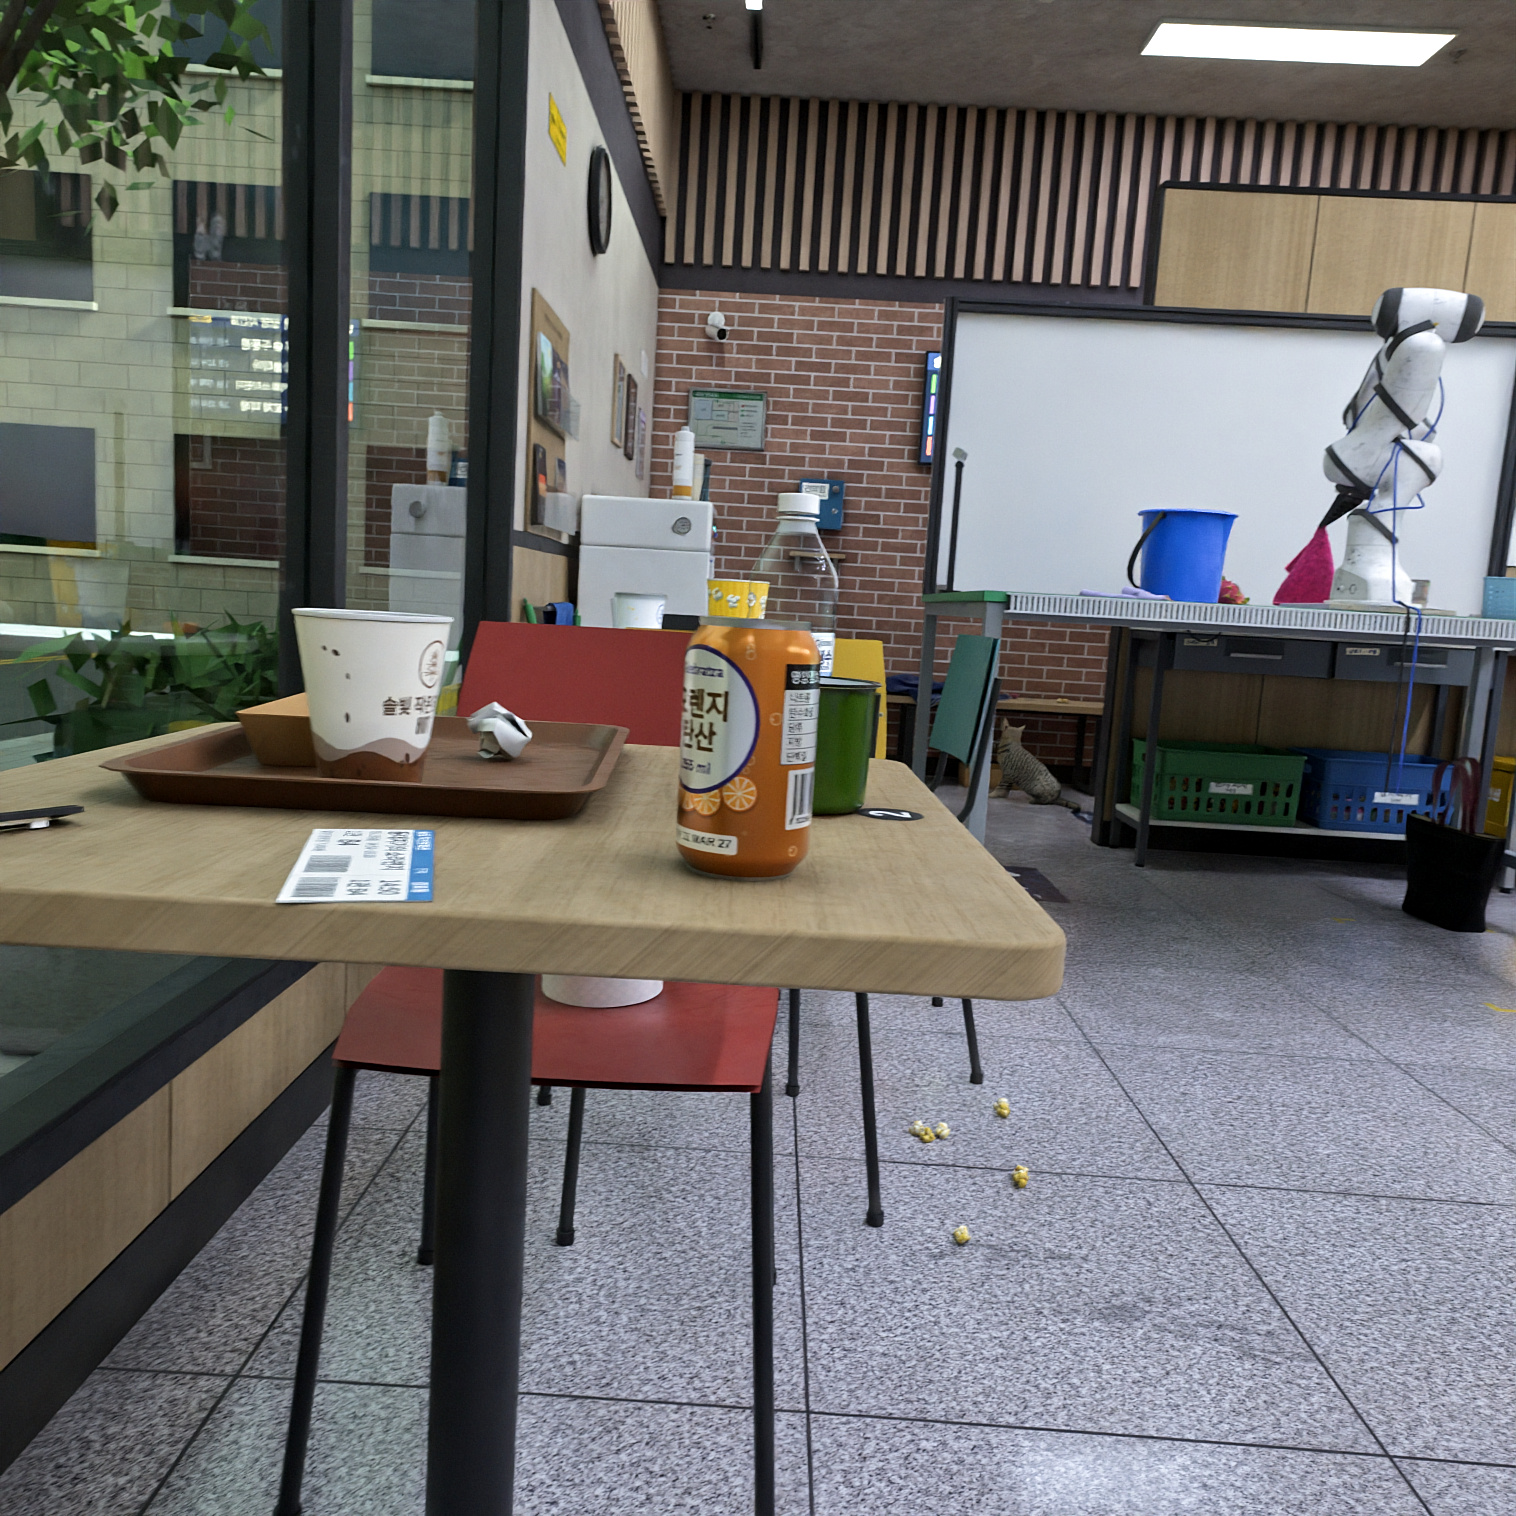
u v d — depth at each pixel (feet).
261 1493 3.811
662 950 1.642
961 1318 4.953
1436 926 12.264
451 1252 2.647
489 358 9.886
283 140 6.095
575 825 2.286
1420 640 9.232
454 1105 2.610
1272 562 13.250
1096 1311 5.065
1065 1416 4.392
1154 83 18.658
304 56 6.046
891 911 1.775
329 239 6.148
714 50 18.373
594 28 12.836
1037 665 20.982
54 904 1.636
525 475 10.664
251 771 2.627
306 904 1.639
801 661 1.875
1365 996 9.728
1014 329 13.035
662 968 1.645
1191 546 11.350
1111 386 13.077
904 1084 7.343
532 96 10.089
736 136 19.913
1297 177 19.944
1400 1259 5.652
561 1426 4.180
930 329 20.343
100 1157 4.291
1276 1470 4.187
